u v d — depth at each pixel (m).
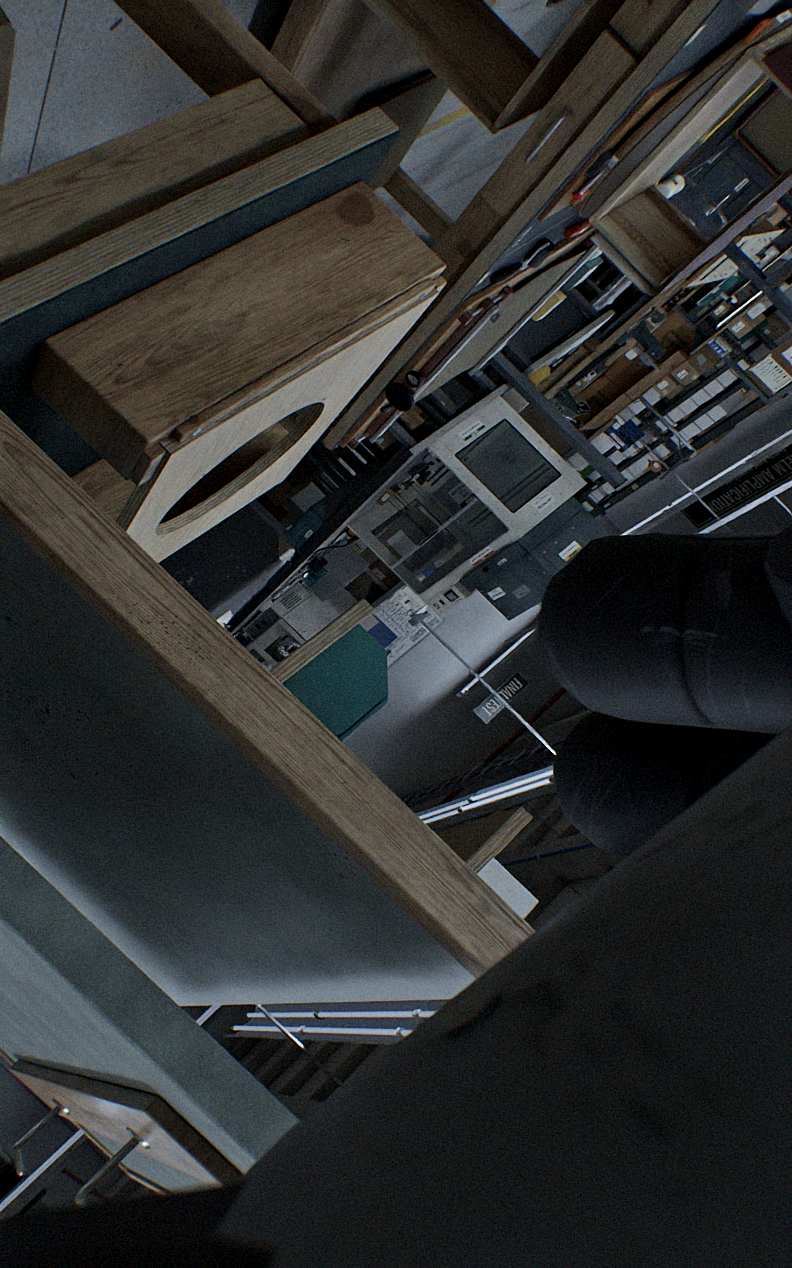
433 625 12.555
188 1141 0.933
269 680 1.050
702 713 0.124
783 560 0.113
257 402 1.240
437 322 2.908
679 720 0.126
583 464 5.771
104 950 0.861
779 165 4.286
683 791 0.144
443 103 4.200
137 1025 0.853
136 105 2.740
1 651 1.322
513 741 11.593
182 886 1.515
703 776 0.143
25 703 1.402
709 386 9.318
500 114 2.619
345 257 1.325
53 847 1.852
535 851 8.015
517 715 7.577
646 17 2.132
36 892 0.857
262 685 1.045
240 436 1.334
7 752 1.623
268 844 1.191
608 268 9.393
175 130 1.248
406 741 11.976
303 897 1.234
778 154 4.261
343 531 6.371
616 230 2.719
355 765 1.054
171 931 1.728
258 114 1.300
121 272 1.132
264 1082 8.596
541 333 5.869
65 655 1.192
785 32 2.291
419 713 12.143
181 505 1.702
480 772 9.426
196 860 1.394
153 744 1.207
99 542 1.032
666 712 0.125
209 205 1.189
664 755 0.146
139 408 1.160
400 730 11.992
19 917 0.847
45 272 1.091
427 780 11.918
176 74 2.740
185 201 1.179
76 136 2.679
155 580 1.040
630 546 0.128
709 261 7.556
